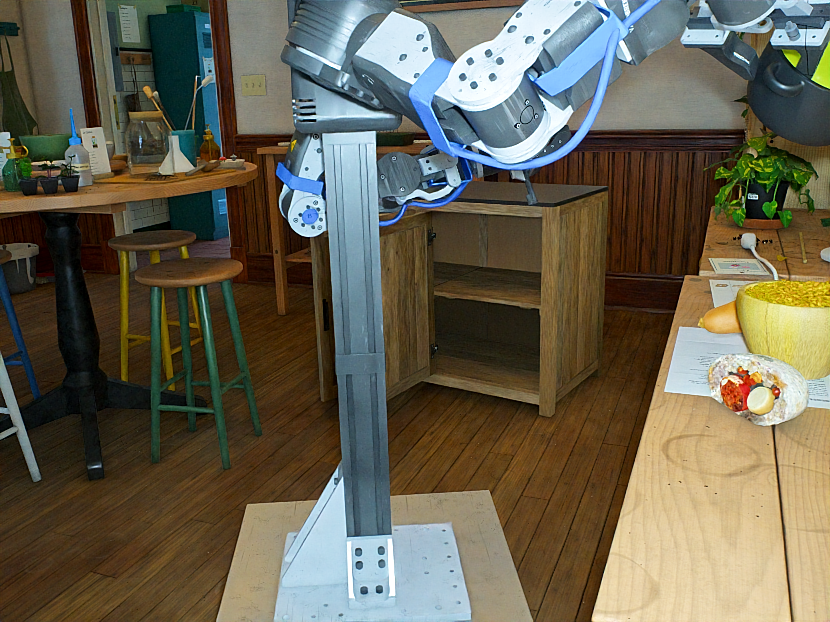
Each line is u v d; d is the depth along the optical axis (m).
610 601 0.465
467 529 1.193
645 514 0.559
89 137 2.272
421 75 0.621
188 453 2.571
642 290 4.016
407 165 1.104
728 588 0.473
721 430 0.692
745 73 0.742
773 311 0.775
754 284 0.858
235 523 2.135
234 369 3.364
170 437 2.699
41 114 5.227
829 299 0.773
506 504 2.191
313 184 1.067
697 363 0.860
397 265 2.700
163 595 1.829
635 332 3.697
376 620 0.979
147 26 6.176
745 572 0.488
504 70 0.570
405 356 2.816
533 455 2.482
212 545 2.032
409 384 2.858
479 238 3.292
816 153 1.895
